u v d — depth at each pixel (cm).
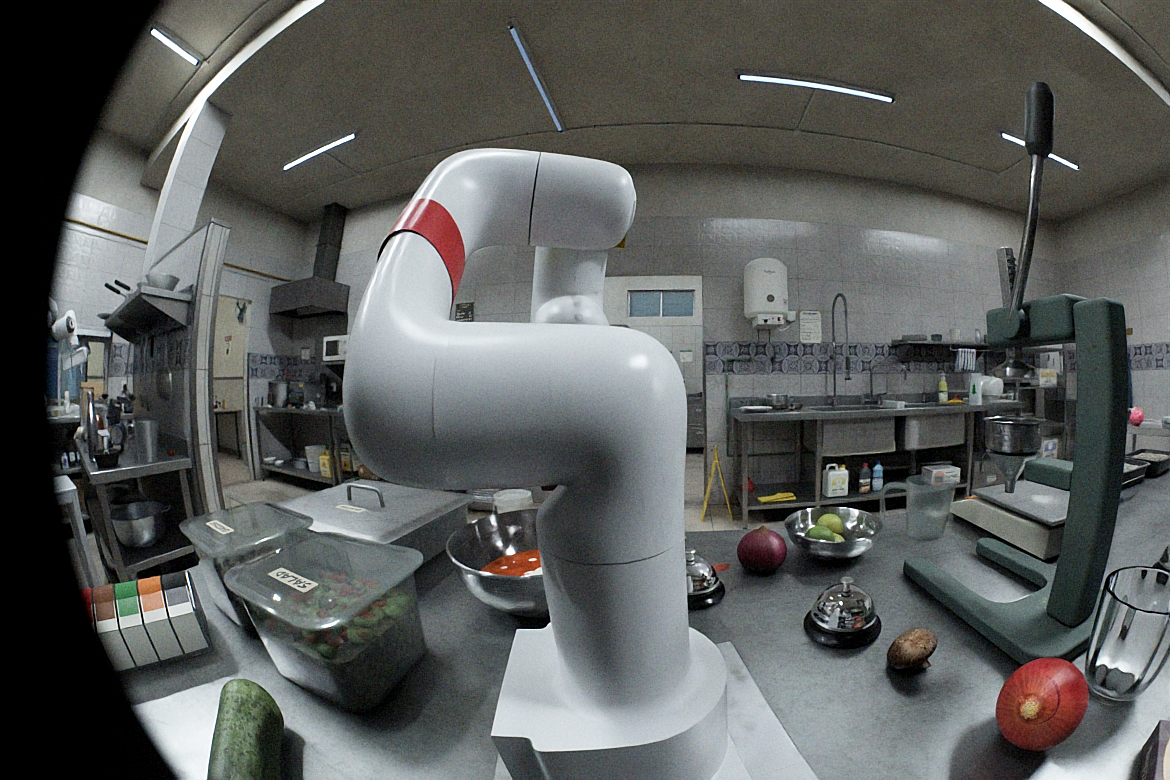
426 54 145.6
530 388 13.9
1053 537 37.8
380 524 37.0
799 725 21.3
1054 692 12.8
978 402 296.9
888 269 356.9
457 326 14.2
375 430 11.0
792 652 30.8
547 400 14.2
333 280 276.6
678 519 17.9
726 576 47.3
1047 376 329.6
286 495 213.6
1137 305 270.7
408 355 12.0
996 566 41.0
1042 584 32.1
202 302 55.9
